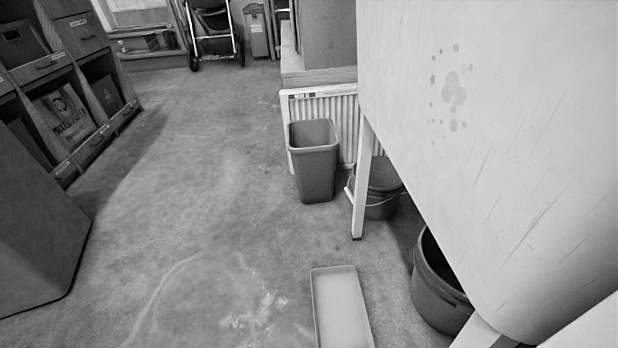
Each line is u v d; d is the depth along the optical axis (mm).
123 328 756
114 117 1679
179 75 2677
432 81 250
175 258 936
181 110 1969
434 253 797
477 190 207
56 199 920
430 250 783
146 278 880
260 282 843
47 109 1281
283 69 1086
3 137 773
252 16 2598
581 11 112
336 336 702
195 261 921
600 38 106
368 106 510
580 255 137
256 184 1230
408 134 331
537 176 149
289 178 1249
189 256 939
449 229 263
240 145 1514
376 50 405
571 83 121
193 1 2460
